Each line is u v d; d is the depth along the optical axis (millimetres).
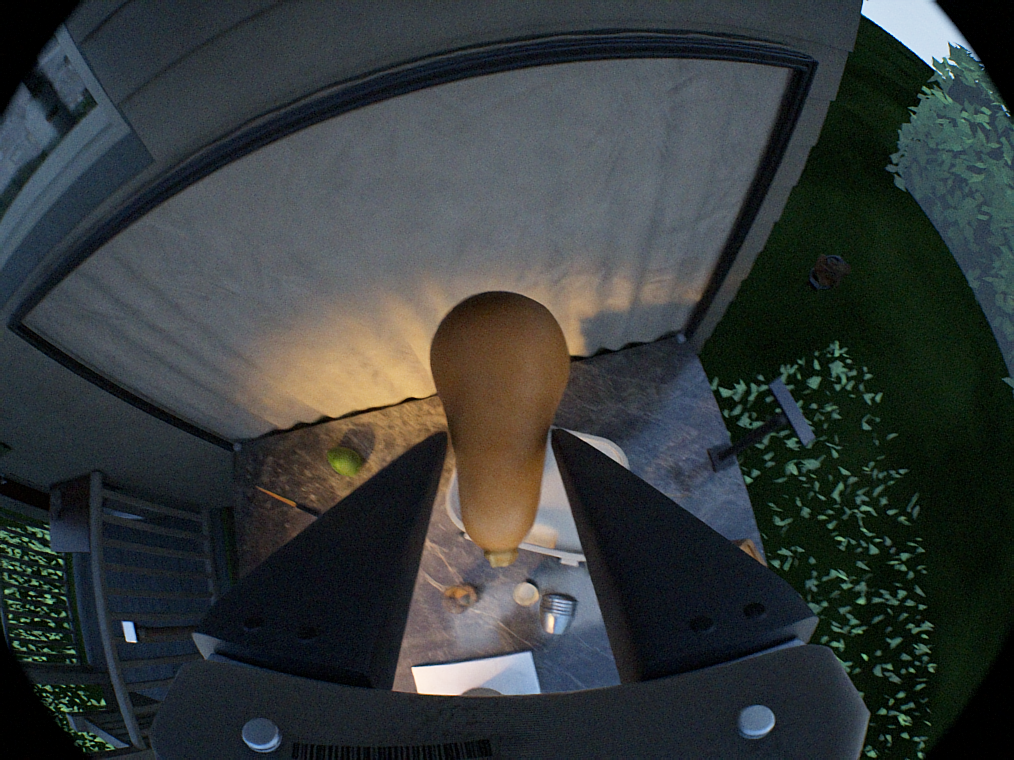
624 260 741
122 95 246
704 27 368
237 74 310
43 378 565
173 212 396
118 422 858
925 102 1612
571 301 845
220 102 329
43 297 348
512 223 601
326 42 319
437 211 548
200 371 733
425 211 542
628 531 95
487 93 396
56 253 366
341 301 665
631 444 977
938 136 1669
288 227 493
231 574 1773
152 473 1264
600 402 1027
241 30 266
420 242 596
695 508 898
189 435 1053
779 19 333
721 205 644
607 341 1046
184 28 225
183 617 1323
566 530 608
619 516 103
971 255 1858
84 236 346
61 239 357
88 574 1768
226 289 557
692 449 954
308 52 322
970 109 1146
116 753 494
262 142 342
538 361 176
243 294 581
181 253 462
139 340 574
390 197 510
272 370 792
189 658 1225
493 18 341
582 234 654
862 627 1285
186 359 685
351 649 57
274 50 304
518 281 737
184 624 1650
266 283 574
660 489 927
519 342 173
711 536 88
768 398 1866
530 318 180
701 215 658
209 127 350
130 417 857
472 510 155
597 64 374
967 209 1664
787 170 629
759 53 329
